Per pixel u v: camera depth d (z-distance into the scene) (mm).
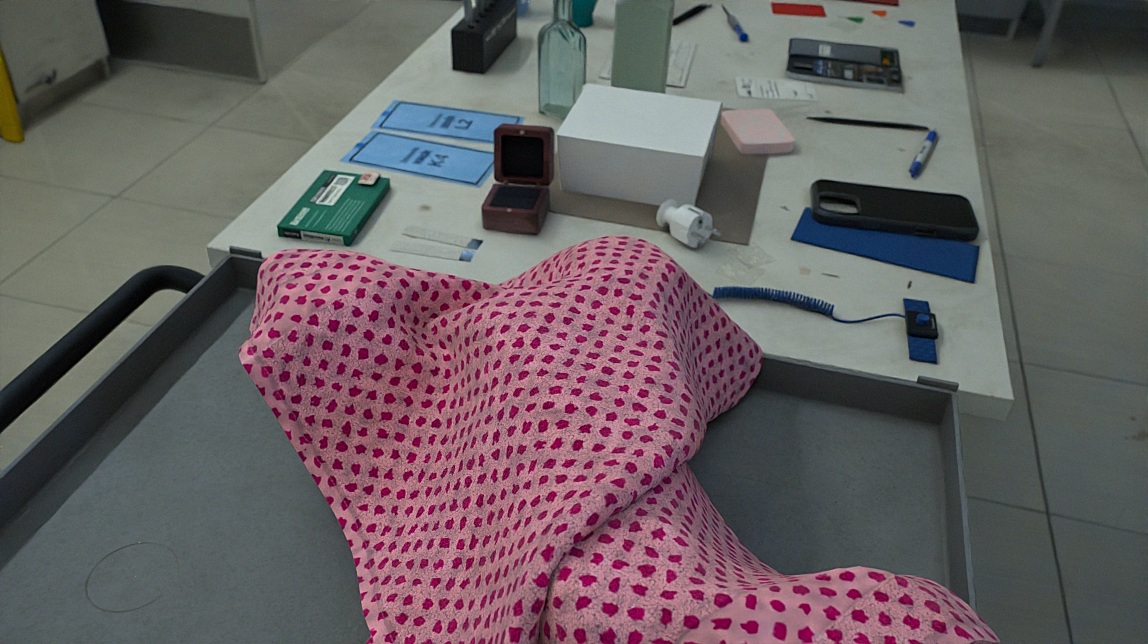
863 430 755
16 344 2054
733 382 744
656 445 516
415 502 608
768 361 767
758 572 515
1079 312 2297
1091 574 1676
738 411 767
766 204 1049
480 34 1265
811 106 1256
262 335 622
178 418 736
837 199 1064
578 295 621
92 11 2973
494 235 978
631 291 624
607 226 1000
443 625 527
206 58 3128
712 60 1368
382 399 633
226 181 2636
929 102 1279
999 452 1908
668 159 993
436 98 1232
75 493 674
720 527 580
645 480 498
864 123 1212
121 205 2514
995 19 3714
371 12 3706
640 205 1035
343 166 1080
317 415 630
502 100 1235
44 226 2422
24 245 2352
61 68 2892
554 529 469
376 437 634
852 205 1054
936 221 1006
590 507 475
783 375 772
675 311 646
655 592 450
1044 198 2734
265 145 2810
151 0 3057
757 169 1110
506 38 1363
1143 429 1979
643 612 442
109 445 711
